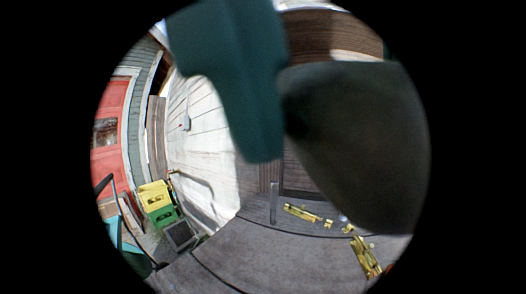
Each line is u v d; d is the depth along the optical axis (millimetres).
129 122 503
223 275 59
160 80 1050
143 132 729
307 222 151
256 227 150
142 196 546
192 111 560
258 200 240
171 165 956
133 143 612
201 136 543
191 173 678
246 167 423
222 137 459
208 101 473
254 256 93
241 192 460
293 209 187
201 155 570
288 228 144
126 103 370
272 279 58
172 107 768
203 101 496
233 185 479
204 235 790
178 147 742
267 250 103
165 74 916
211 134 497
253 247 108
